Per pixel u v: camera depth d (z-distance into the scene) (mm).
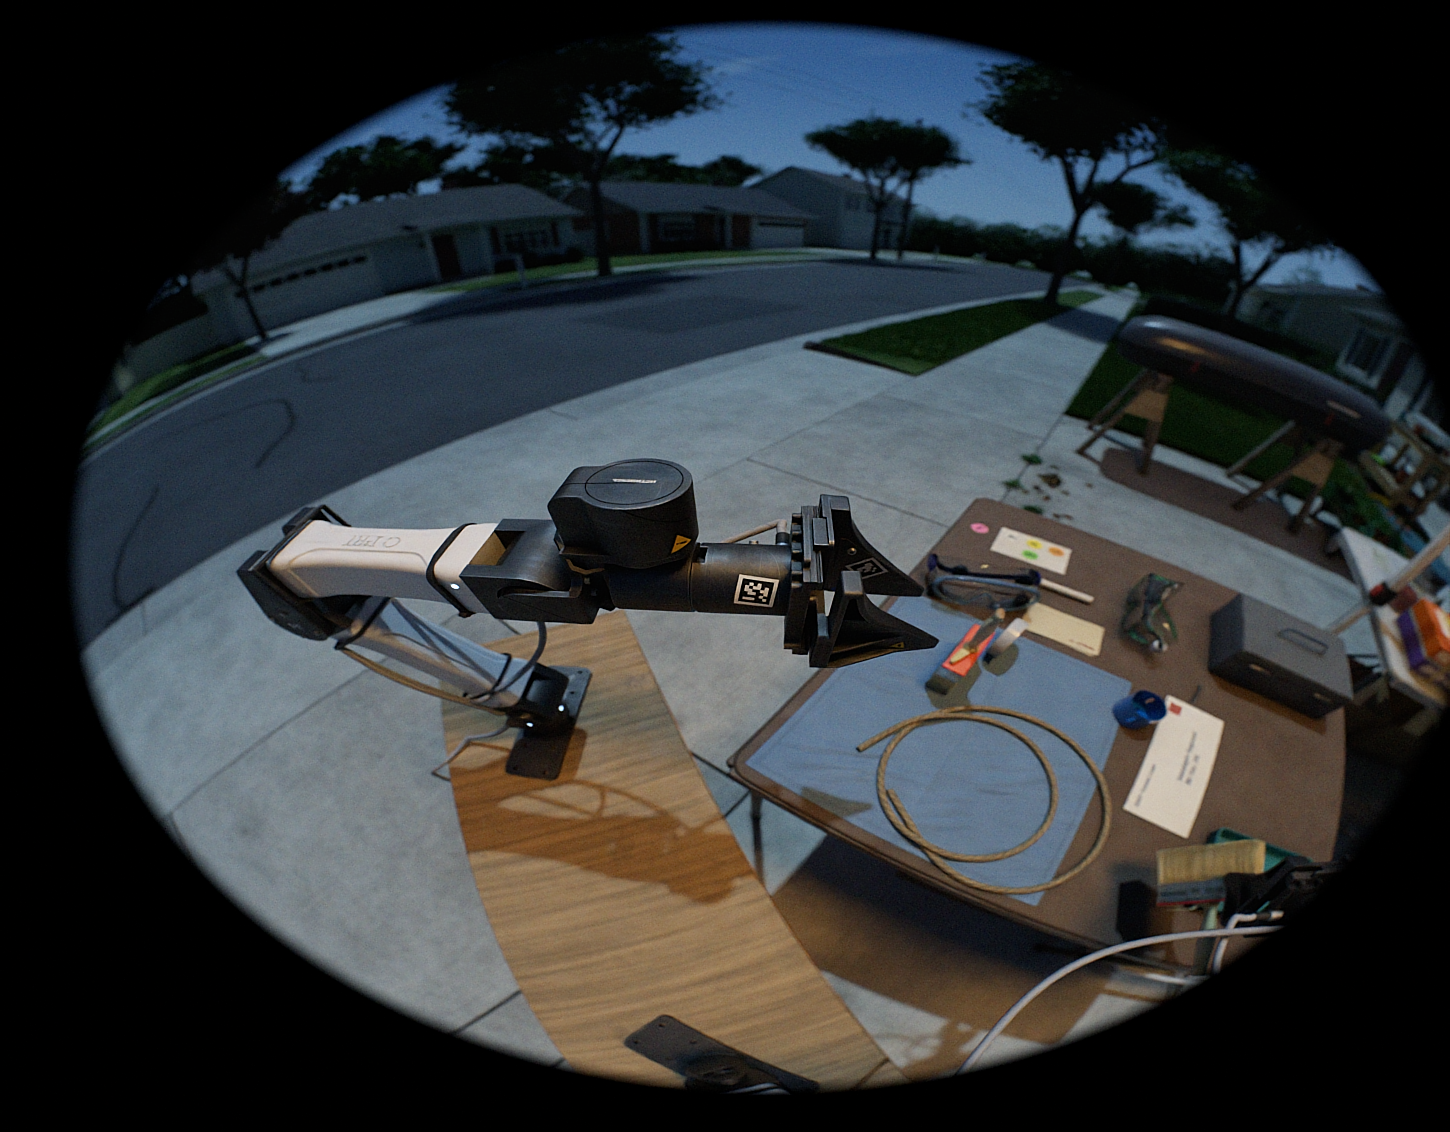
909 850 432
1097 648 655
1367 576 775
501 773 522
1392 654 576
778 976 344
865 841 442
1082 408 3195
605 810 496
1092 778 488
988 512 941
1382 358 4687
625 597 275
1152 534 2003
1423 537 2101
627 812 496
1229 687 585
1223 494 2384
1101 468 2515
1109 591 759
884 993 666
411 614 395
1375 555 848
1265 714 538
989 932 774
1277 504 2351
